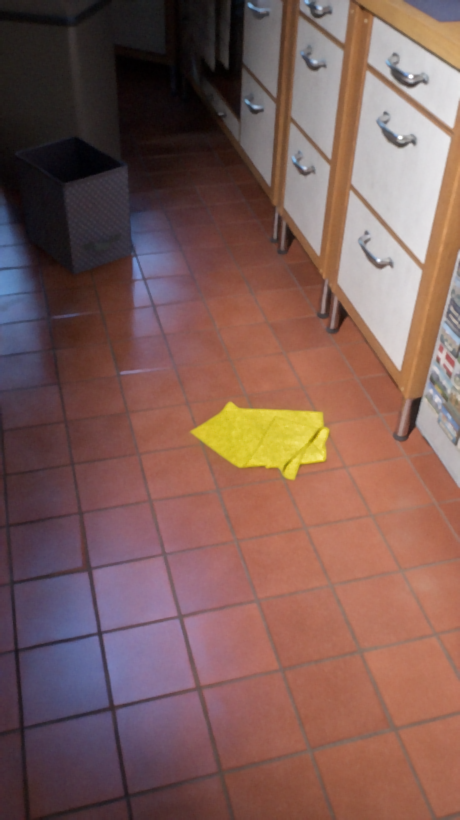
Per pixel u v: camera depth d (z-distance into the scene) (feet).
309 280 8.108
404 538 5.482
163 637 4.827
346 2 5.917
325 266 7.155
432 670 4.699
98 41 8.716
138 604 5.008
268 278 8.118
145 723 4.401
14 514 5.563
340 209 6.599
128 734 4.350
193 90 12.474
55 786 4.124
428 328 5.507
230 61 10.108
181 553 5.332
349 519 5.614
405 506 5.714
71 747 4.286
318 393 6.691
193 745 4.311
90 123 8.912
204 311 7.617
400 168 5.474
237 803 4.080
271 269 8.260
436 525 5.581
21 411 6.417
